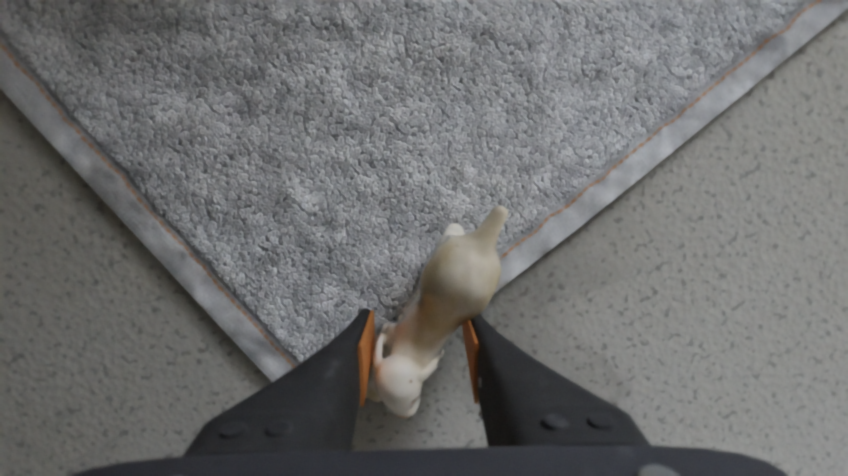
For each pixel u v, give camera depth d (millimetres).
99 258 185
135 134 177
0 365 187
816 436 211
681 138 189
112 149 177
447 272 146
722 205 197
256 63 177
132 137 177
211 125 178
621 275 197
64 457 193
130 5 172
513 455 78
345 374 125
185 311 189
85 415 191
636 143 188
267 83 178
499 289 191
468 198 186
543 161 187
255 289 186
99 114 176
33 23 171
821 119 195
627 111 186
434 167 184
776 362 206
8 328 186
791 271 201
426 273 151
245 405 103
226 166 180
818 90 194
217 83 177
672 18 183
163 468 77
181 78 176
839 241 201
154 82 175
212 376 192
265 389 112
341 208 184
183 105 177
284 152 181
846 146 197
